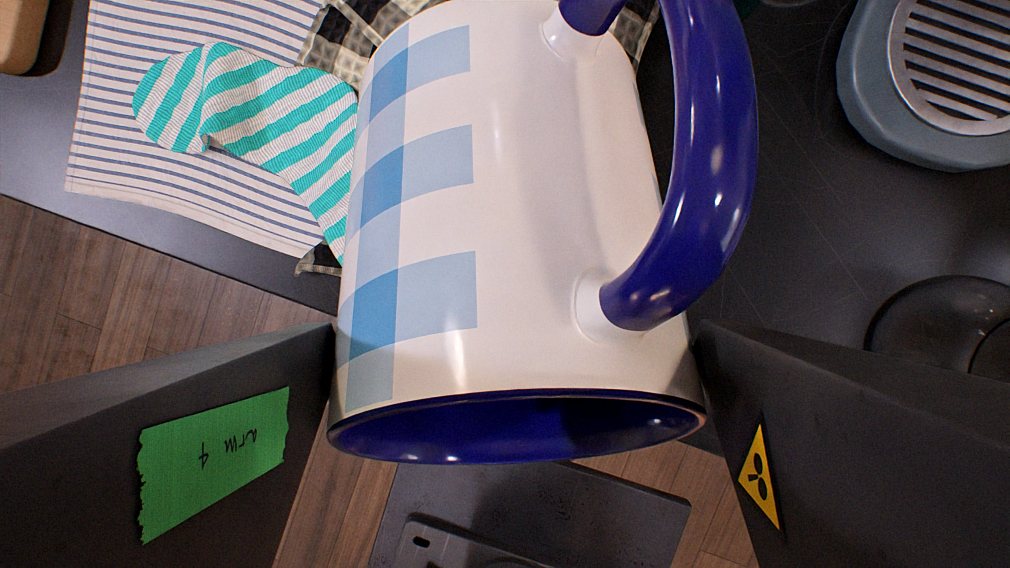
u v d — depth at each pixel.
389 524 0.424
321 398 0.111
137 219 0.382
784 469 0.077
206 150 0.374
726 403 0.099
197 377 0.069
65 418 0.052
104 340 1.364
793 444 0.074
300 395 0.101
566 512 0.415
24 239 1.351
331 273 0.368
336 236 0.365
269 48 0.366
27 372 1.382
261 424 0.085
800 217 0.358
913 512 0.051
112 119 0.375
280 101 0.362
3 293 1.367
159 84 0.368
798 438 0.073
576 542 0.417
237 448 0.078
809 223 0.358
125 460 0.057
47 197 0.384
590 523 0.415
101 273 1.348
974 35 0.318
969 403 0.052
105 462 0.054
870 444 0.057
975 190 0.351
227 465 0.075
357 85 0.358
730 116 0.070
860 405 0.059
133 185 0.378
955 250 0.355
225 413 0.075
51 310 1.364
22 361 1.380
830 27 0.347
